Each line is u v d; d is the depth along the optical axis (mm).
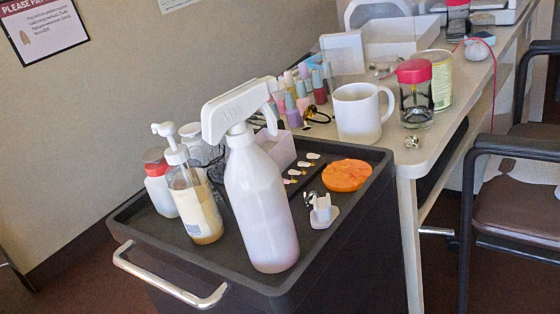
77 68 1814
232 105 446
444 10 1205
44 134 1749
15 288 1874
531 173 1072
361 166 686
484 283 1372
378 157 693
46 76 1721
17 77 1638
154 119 2161
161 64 2143
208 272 544
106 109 1946
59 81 1764
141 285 1713
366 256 653
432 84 800
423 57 819
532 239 935
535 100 2031
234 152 476
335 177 676
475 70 950
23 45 1629
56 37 1719
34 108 1703
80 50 1812
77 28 1779
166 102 2203
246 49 2614
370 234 652
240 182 476
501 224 972
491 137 849
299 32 3015
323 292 558
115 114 1986
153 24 2072
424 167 705
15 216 1710
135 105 2062
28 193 1735
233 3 2469
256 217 494
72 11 1753
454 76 948
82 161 1894
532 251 946
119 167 2045
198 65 2333
